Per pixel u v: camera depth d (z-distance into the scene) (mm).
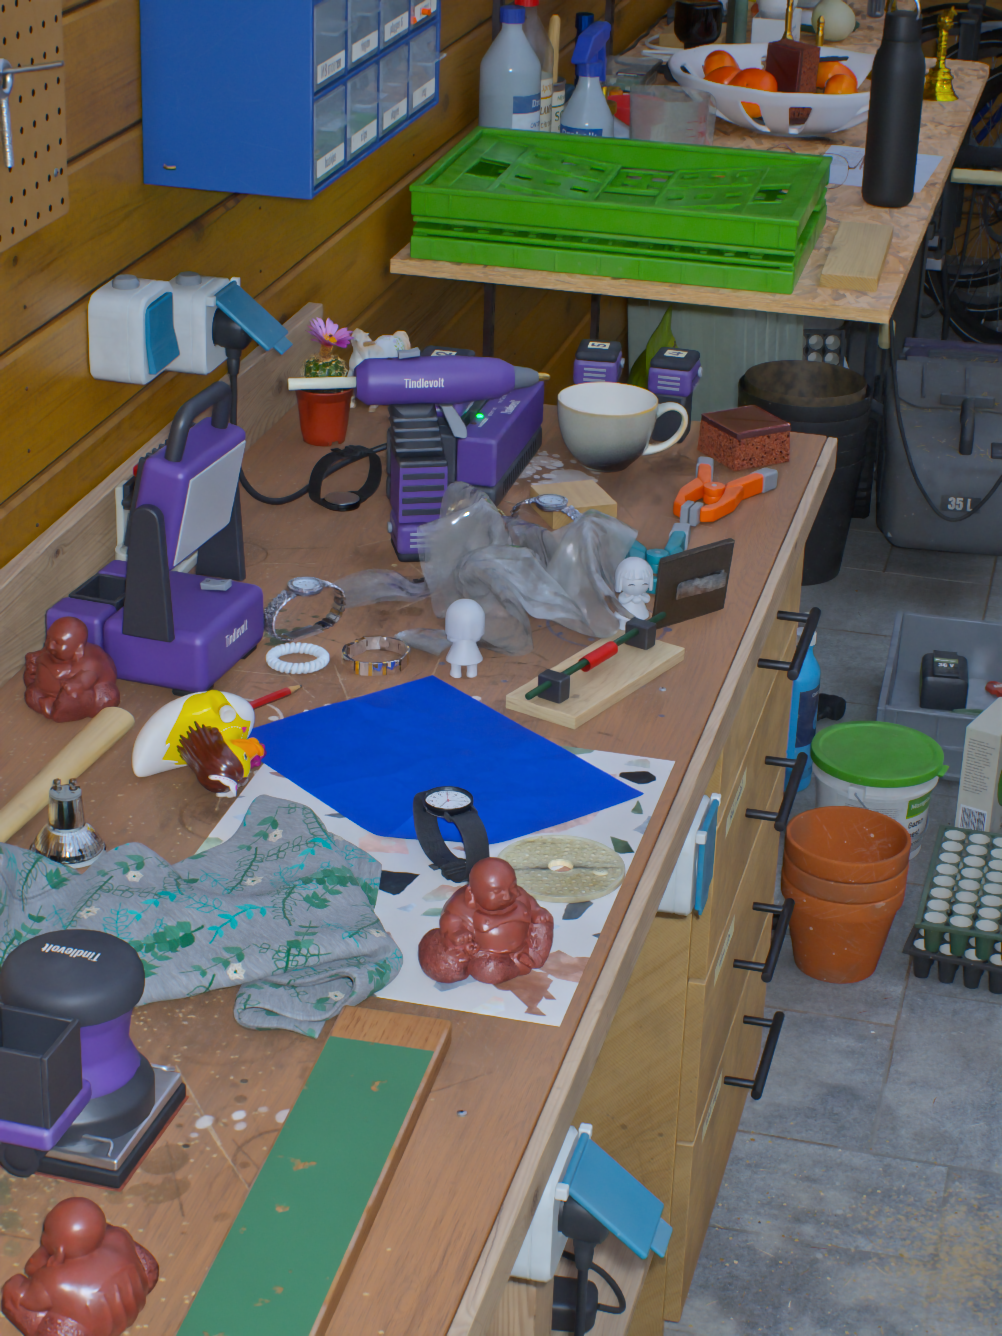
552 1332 2504
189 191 2543
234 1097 1655
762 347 4972
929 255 5666
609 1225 1660
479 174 3449
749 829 2728
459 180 3272
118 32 2313
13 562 2218
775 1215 3052
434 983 1785
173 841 1962
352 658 2278
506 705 2195
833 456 2839
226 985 1749
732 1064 2873
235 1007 1726
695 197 3303
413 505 2458
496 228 3197
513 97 3487
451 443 2590
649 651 2284
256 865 1907
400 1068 1655
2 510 2213
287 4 2312
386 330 3299
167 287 2367
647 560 2477
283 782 2053
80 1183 1564
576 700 2187
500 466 2608
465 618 2213
